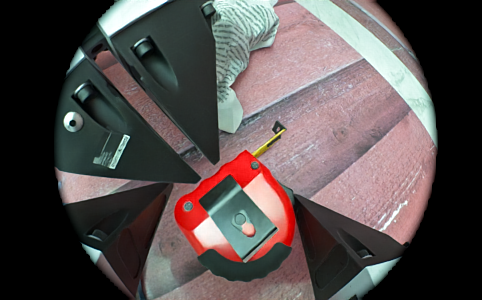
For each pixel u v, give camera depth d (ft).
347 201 0.408
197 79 0.208
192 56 0.193
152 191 0.270
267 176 0.321
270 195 0.307
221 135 0.455
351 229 0.233
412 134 0.496
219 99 0.461
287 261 0.353
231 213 0.283
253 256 0.268
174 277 0.328
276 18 0.502
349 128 0.486
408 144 0.480
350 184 0.424
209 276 0.334
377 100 0.536
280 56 0.579
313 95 0.523
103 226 0.168
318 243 0.240
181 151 0.433
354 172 0.437
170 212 0.378
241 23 0.428
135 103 0.479
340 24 0.701
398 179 0.435
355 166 0.443
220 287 0.327
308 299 0.323
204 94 0.222
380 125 0.499
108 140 0.166
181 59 0.187
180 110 0.209
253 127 0.470
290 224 0.291
